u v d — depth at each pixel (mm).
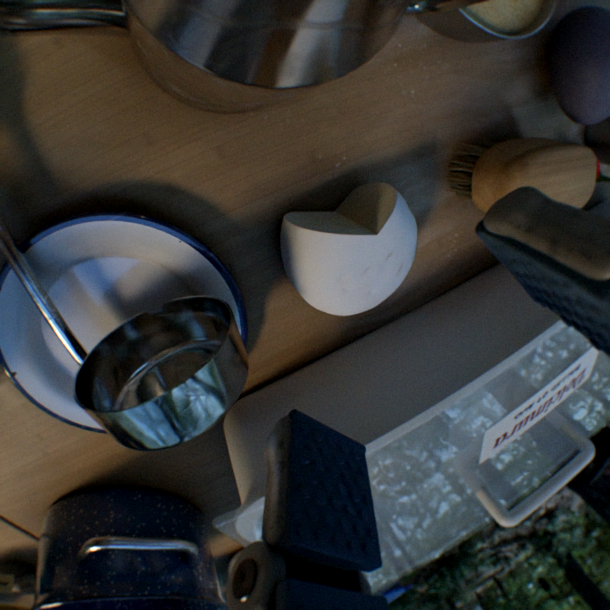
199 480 235
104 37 99
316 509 61
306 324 198
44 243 117
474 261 221
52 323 122
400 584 4406
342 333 211
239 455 174
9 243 105
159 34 56
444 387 164
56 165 116
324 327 203
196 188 142
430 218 191
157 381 152
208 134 132
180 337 168
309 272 141
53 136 110
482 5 116
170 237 135
